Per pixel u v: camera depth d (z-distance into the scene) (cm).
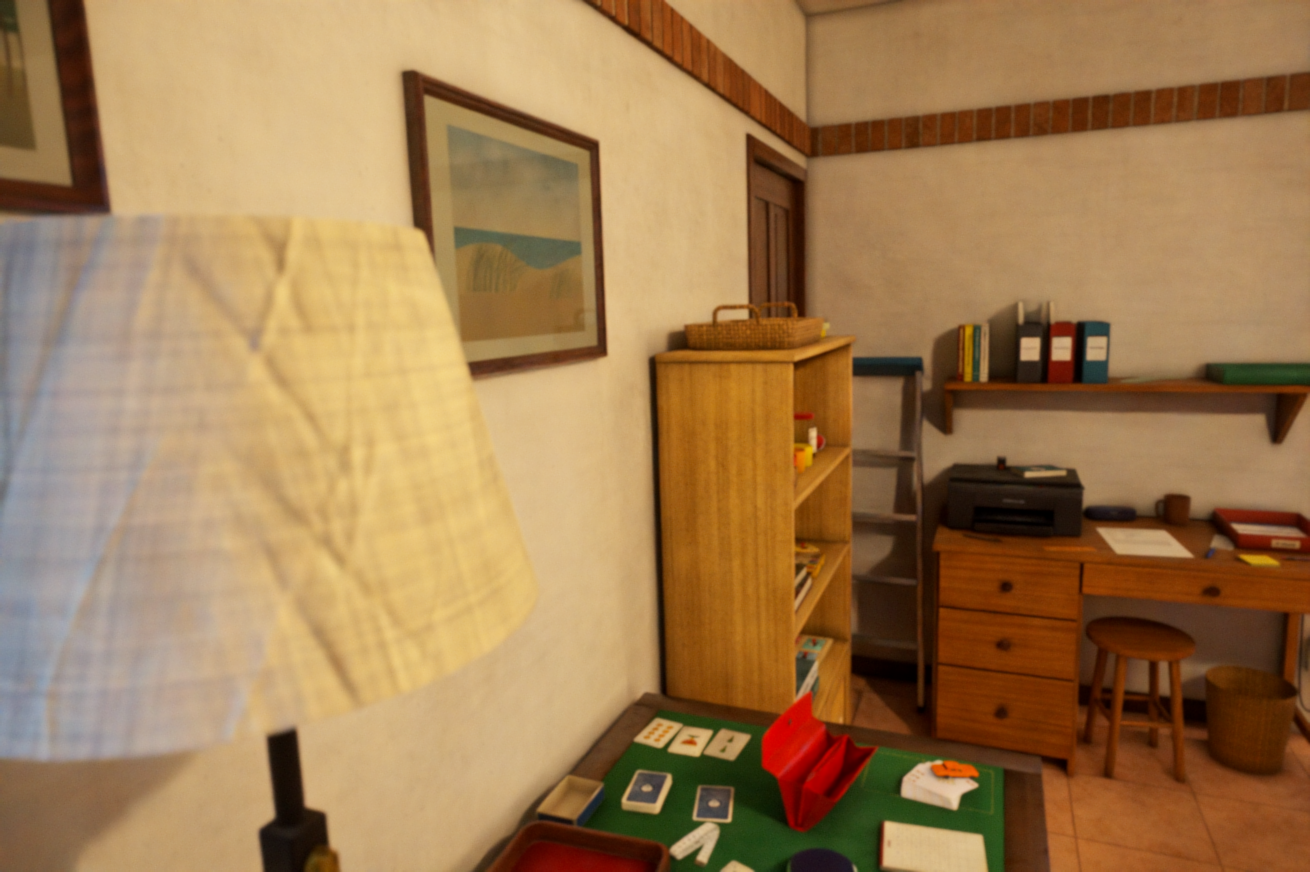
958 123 294.9
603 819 133.1
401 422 47.7
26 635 39.9
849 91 309.0
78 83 66.5
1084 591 252.9
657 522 187.5
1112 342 288.9
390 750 105.6
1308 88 256.1
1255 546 251.8
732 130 230.7
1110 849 229.9
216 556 41.0
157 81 74.1
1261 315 271.3
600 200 151.4
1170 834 235.4
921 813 132.0
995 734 269.8
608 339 161.2
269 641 41.4
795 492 183.0
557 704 146.3
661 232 184.8
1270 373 251.0
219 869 82.5
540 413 138.0
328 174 93.2
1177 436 285.8
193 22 77.2
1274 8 257.8
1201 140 270.2
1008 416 305.5
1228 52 263.9
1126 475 293.7
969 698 271.2
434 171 108.7
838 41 307.8
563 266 141.6
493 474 56.1
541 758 141.6
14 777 64.8
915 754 149.1
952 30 292.8
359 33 97.0
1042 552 256.3
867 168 310.8
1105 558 249.7
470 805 122.4
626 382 169.6
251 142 83.5
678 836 128.2
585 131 149.9
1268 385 251.5
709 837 127.3
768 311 284.9
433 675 46.3
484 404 122.8
